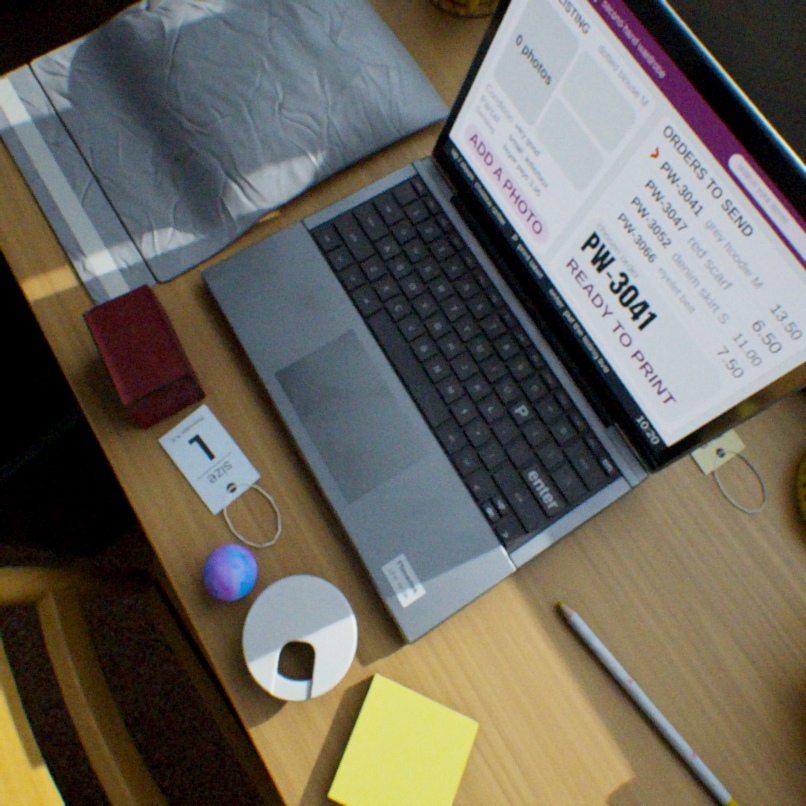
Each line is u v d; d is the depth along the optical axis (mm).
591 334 499
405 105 569
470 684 464
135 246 543
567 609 476
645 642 480
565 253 490
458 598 464
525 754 453
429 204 554
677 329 437
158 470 492
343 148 556
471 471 491
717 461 521
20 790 436
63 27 1500
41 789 452
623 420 504
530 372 516
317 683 436
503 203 522
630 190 428
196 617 464
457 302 530
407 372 510
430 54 619
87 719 540
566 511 489
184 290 535
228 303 517
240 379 516
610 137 425
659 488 513
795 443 532
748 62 604
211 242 544
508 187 512
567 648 475
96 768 530
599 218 455
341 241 541
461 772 438
